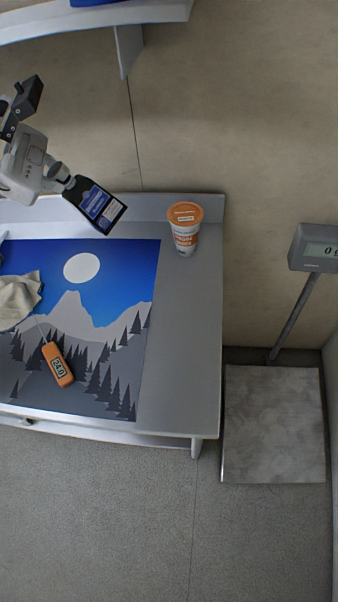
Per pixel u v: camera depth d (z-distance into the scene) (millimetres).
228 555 1171
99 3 337
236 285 1233
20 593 1071
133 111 673
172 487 1341
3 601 1043
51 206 903
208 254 862
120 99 647
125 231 920
